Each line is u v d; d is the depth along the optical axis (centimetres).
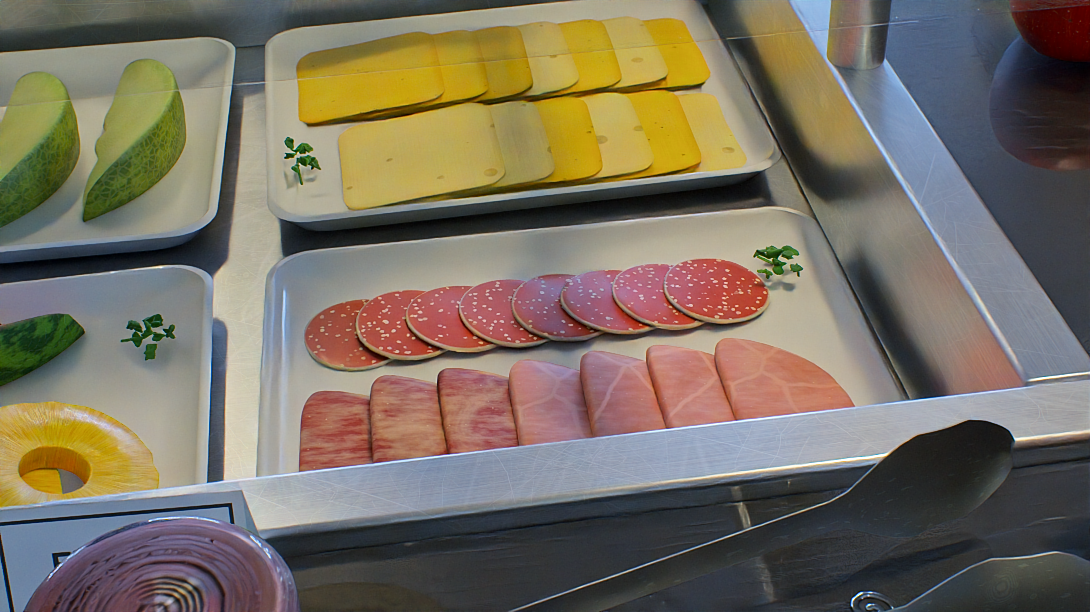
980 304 58.6
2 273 78.4
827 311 71.8
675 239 76.9
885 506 47.9
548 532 50.9
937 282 62.7
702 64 91.9
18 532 45.5
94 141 87.7
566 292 73.1
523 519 51.1
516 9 96.9
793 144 82.8
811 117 78.7
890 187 67.4
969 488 48.8
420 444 64.5
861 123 70.5
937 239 62.4
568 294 72.9
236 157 87.0
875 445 52.3
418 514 50.4
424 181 81.8
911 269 65.8
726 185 81.7
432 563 49.9
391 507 50.6
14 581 45.9
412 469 52.1
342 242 79.7
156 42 94.6
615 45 93.7
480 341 70.7
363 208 80.6
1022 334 57.0
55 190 83.1
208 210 78.9
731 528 50.7
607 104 87.6
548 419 65.5
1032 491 51.7
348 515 50.4
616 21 96.3
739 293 73.2
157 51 94.6
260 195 83.6
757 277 74.5
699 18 95.4
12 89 93.1
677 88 90.2
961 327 60.5
